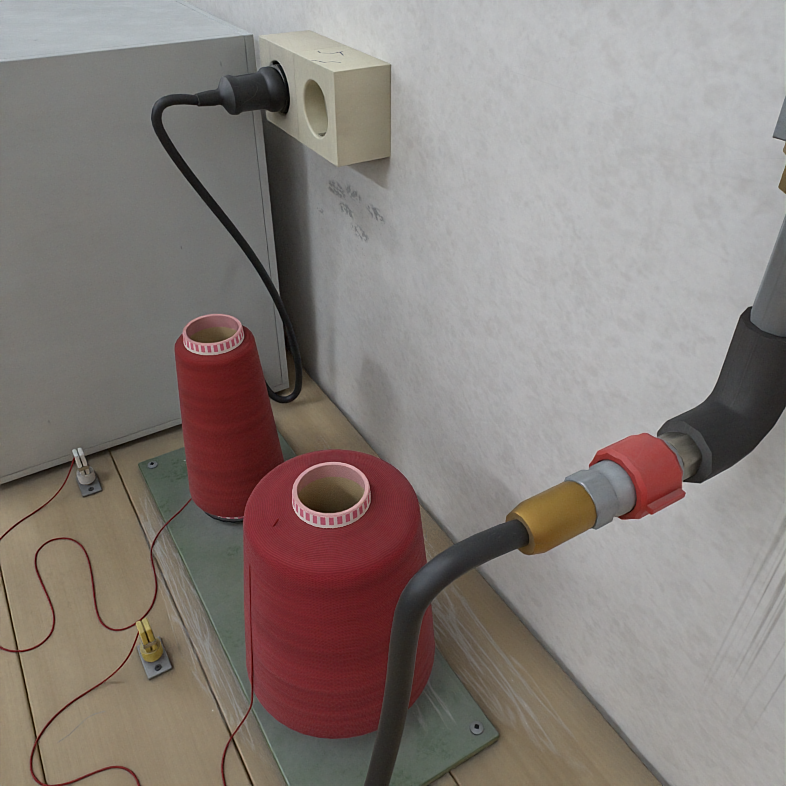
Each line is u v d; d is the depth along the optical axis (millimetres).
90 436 704
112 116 562
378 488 432
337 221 656
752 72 281
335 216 656
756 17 273
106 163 578
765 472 335
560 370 443
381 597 406
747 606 371
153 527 650
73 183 573
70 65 529
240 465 591
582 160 373
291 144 691
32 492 684
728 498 359
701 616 403
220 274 684
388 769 282
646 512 269
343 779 469
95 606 581
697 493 376
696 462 281
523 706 518
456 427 582
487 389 523
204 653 550
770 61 274
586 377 424
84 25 605
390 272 597
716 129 302
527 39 380
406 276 575
